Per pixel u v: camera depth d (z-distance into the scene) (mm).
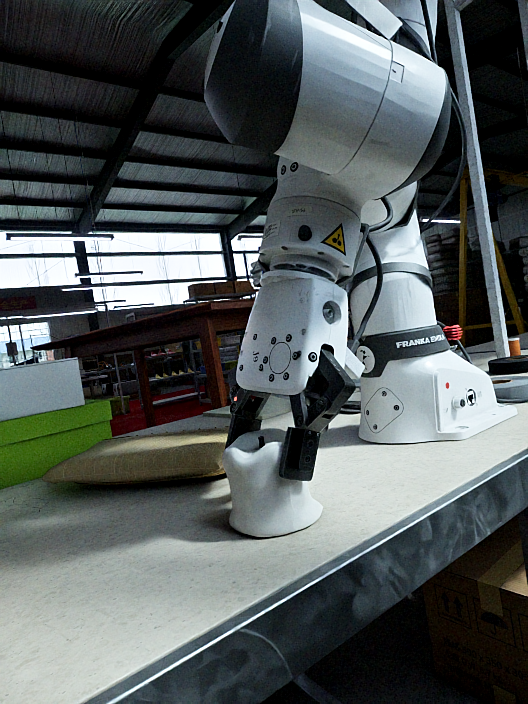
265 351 393
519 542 1147
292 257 390
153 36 7919
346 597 304
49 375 726
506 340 1197
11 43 7358
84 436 756
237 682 252
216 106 310
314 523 376
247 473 358
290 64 281
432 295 612
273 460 356
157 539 395
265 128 307
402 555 339
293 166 399
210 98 311
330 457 564
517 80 10944
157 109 9735
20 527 486
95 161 11040
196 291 7362
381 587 324
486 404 624
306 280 377
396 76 301
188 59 8585
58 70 7967
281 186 408
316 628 287
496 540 1175
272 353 385
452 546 376
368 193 383
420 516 358
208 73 304
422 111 308
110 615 287
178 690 232
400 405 576
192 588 303
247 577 306
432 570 358
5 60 7489
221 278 16873
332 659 1261
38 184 11406
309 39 282
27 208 12371
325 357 358
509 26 8457
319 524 372
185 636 253
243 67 282
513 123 13408
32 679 238
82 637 268
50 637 273
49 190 11764
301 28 279
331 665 1239
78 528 454
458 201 20482
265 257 416
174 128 10571
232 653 252
